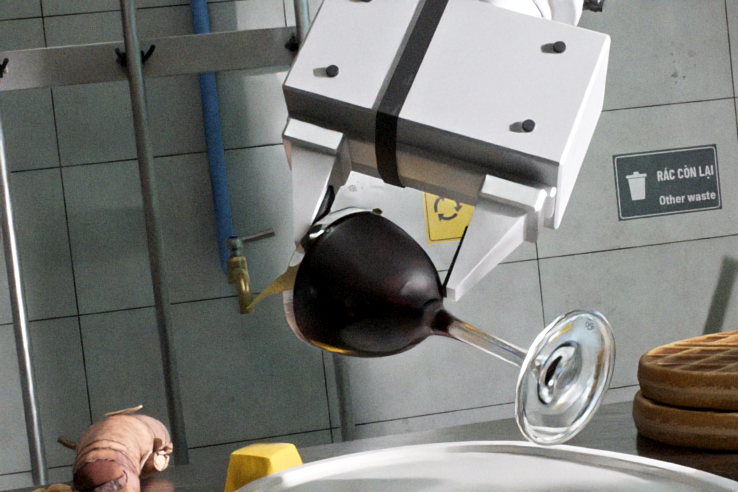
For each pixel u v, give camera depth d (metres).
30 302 2.514
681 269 2.754
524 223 0.677
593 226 2.715
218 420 2.589
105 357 2.544
